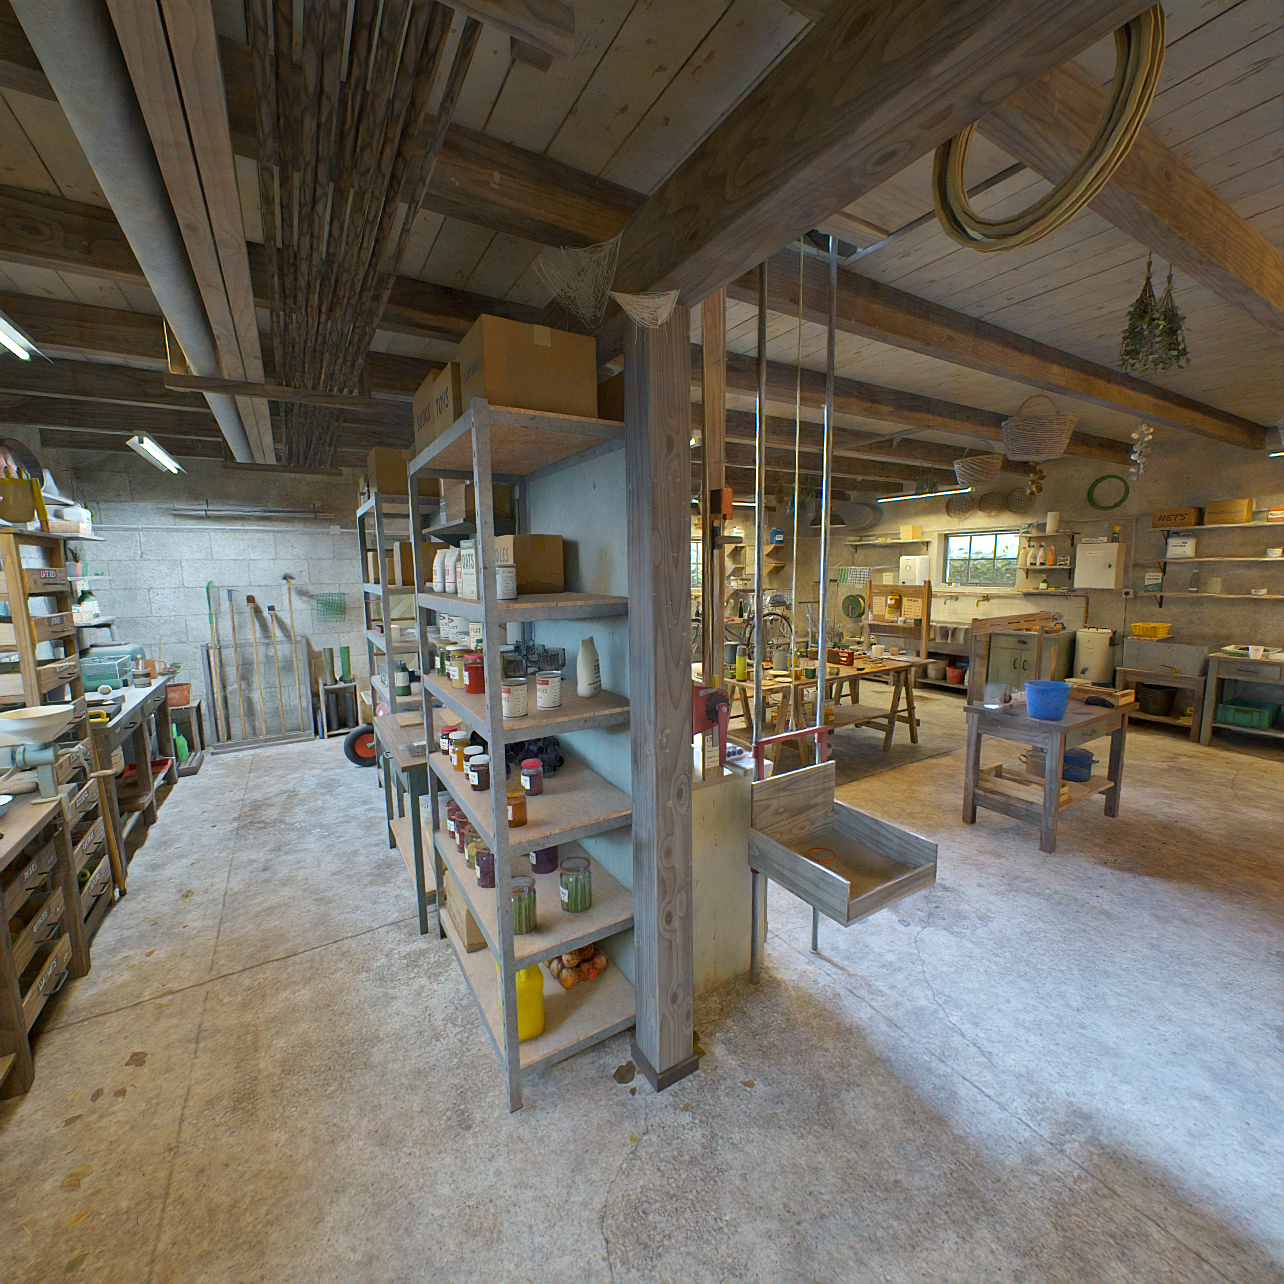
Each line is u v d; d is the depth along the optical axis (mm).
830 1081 1824
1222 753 4801
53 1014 2152
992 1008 2111
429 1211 1473
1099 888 2867
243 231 1074
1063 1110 1717
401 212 1785
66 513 4235
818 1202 1480
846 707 5071
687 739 1718
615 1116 1720
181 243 1166
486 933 1825
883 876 2017
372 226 1062
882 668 4751
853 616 8569
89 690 3844
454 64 730
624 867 2057
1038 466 4888
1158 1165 1557
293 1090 1822
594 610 1704
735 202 1180
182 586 5198
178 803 4099
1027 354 2876
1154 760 4661
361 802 4066
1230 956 2366
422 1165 1587
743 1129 1674
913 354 3080
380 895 2904
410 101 815
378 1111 1747
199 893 2947
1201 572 5387
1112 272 2226
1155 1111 1709
